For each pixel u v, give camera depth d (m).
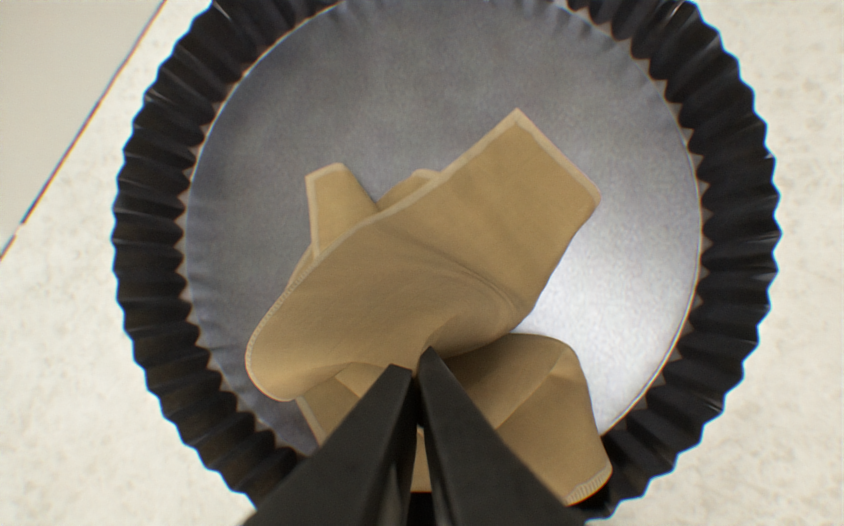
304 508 0.051
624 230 0.190
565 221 0.185
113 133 0.230
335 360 0.096
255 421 0.200
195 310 0.212
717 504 0.174
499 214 0.195
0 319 0.226
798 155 0.185
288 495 0.053
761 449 0.174
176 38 0.231
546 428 0.169
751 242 0.161
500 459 0.058
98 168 0.229
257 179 0.215
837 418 0.172
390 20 0.215
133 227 0.191
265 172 0.215
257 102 0.220
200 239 0.215
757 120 0.157
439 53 0.210
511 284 0.184
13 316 0.225
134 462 0.208
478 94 0.205
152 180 0.201
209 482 0.202
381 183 0.206
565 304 0.189
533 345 0.159
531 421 0.174
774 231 0.152
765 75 0.191
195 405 0.185
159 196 0.205
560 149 0.197
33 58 0.197
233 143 0.219
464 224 0.195
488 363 0.150
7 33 0.184
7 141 0.205
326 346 0.102
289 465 0.189
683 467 0.177
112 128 0.230
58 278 0.224
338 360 0.095
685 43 0.172
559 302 0.190
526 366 0.144
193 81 0.205
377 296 0.118
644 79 0.196
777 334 0.178
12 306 0.226
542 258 0.184
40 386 0.219
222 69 0.213
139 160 0.194
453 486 0.053
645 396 0.180
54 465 0.213
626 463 0.161
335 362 0.096
